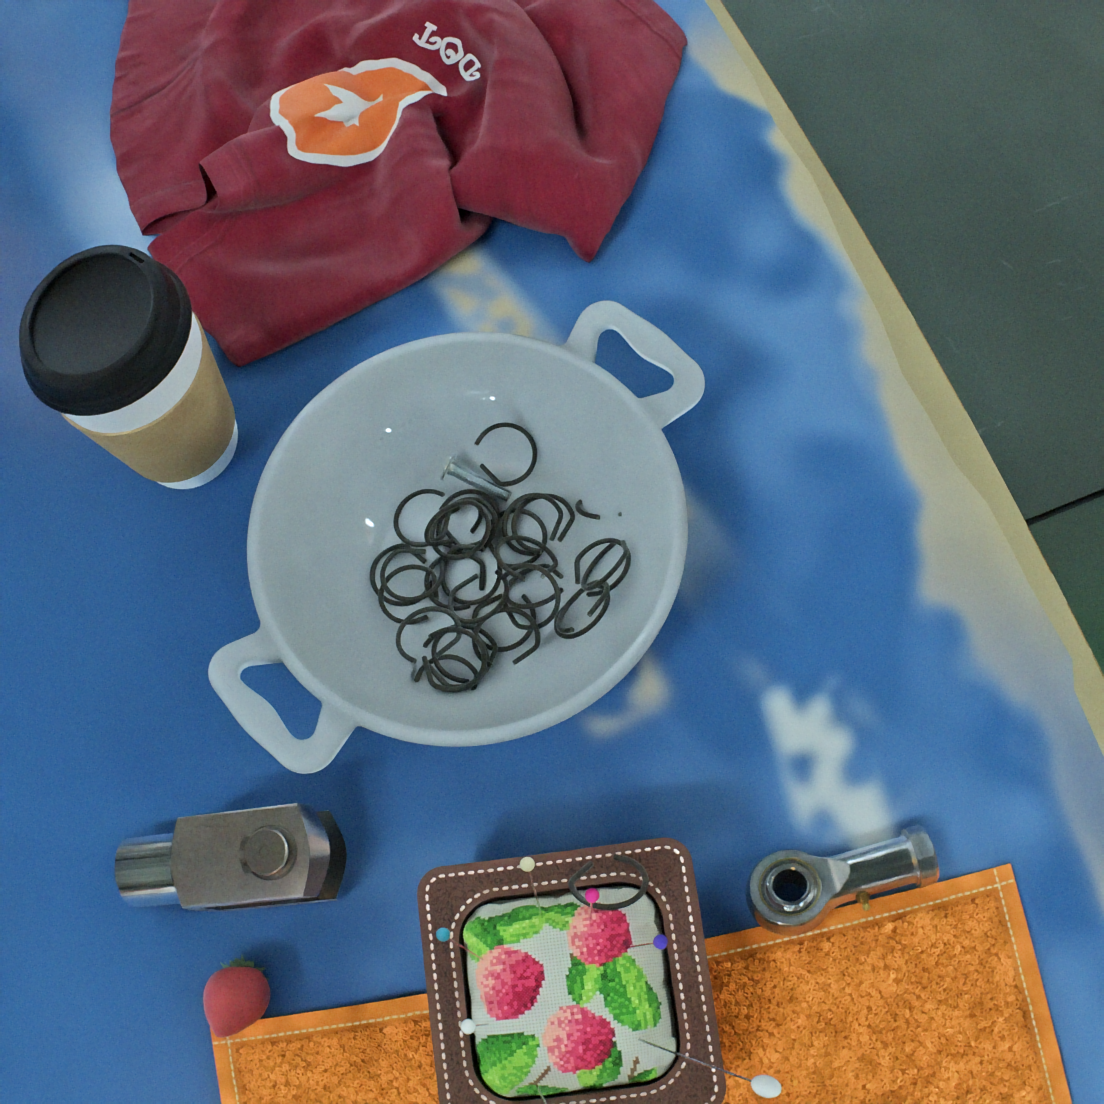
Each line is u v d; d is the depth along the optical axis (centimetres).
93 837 42.5
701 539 45.8
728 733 42.8
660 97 53.0
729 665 43.8
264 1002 38.4
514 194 49.5
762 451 47.0
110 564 46.8
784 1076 37.6
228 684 39.2
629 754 42.7
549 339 49.6
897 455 46.6
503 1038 33.7
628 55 53.1
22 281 52.7
